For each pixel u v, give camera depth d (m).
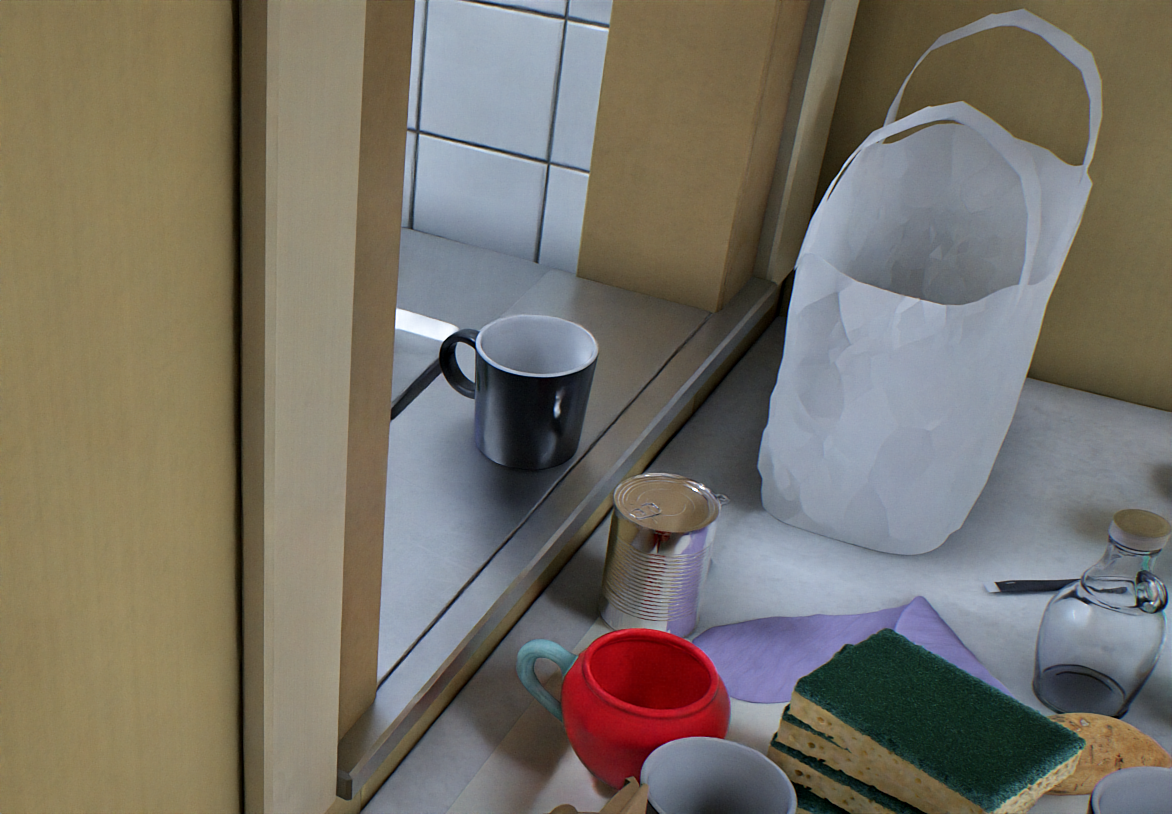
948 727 1.139
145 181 0.802
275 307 0.893
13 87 0.705
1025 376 1.532
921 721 1.143
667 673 1.319
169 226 0.830
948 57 1.598
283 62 0.822
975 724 1.140
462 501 1.403
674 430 1.649
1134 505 1.535
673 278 1.618
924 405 1.404
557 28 1.790
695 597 1.399
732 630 1.424
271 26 0.808
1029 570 1.473
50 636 0.861
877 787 1.173
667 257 1.611
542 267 1.899
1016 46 1.564
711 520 1.364
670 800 1.226
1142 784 1.177
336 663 1.108
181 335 0.871
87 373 0.813
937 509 1.453
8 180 0.720
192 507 0.937
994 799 1.091
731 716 1.350
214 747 1.056
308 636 1.059
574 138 1.837
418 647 1.268
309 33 0.833
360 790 1.281
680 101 1.533
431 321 1.789
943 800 1.116
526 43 1.817
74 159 0.753
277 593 1.004
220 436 0.938
